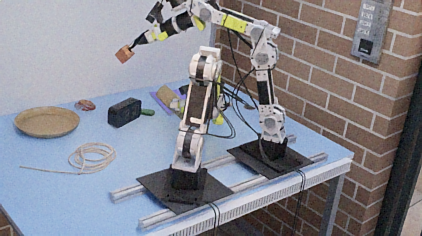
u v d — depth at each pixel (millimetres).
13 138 1987
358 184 2428
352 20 2263
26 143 1964
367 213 2457
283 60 2598
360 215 2458
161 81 2580
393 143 2350
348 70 2333
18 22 2029
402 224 2494
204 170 1827
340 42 2332
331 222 2278
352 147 2408
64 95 2277
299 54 2516
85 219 1603
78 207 1652
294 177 1943
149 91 2493
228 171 1927
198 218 1667
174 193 1686
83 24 2202
